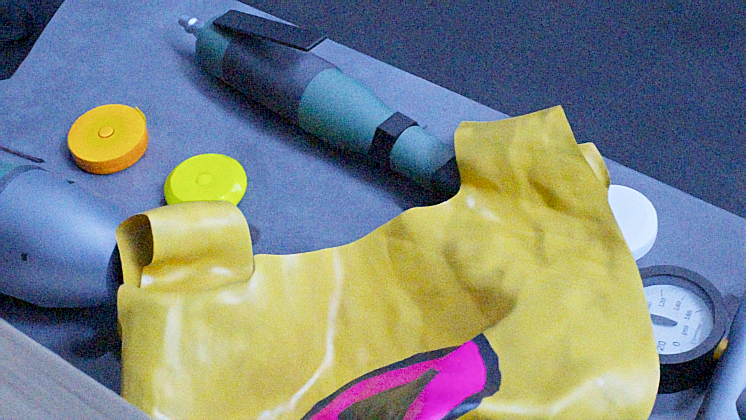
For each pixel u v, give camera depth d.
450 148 0.784
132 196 0.829
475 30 2.202
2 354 0.316
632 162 1.983
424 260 0.728
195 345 0.677
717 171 1.955
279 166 0.833
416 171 0.783
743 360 0.677
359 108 0.804
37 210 0.729
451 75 2.139
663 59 2.117
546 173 0.729
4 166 0.763
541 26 2.193
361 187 0.815
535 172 0.732
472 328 0.696
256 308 0.687
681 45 2.134
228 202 0.736
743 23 2.154
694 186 1.941
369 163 0.827
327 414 0.695
